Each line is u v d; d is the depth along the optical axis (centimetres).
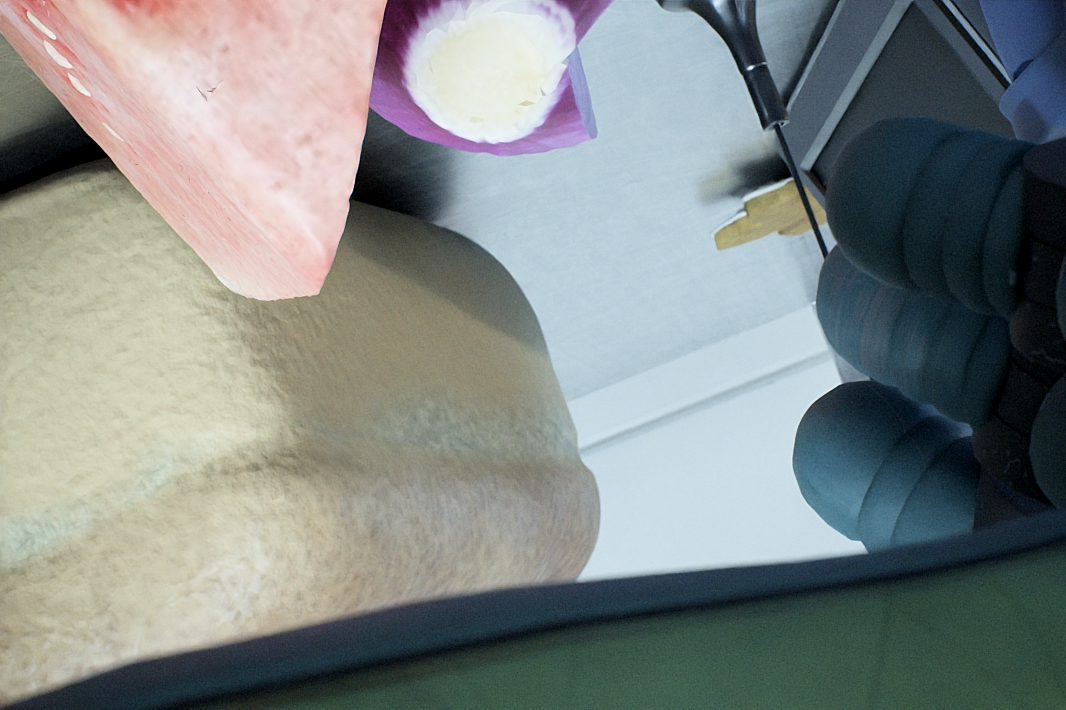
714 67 57.8
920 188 14.0
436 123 29.6
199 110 23.8
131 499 43.5
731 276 92.4
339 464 44.1
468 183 60.2
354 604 45.2
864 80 57.5
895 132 14.3
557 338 91.4
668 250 81.2
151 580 43.3
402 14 29.1
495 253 70.4
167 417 43.3
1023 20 19.5
